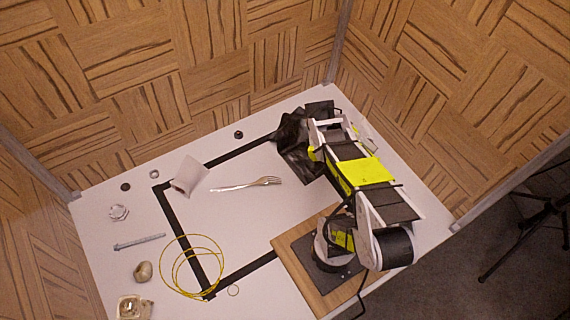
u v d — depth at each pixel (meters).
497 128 0.744
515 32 0.630
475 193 0.876
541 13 0.582
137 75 0.786
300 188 1.005
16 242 0.567
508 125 0.720
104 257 0.887
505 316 1.544
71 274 0.731
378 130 1.107
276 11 0.861
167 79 0.840
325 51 1.086
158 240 0.914
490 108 0.738
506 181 0.758
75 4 0.609
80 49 0.673
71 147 0.840
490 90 0.720
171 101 0.900
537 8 0.583
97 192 0.974
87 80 0.730
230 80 0.958
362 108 1.130
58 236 0.767
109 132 0.868
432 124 0.899
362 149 0.647
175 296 0.848
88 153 0.883
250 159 1.046
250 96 1.056
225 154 1.051
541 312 1.559
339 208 0.531
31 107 0.709
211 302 0.844
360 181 0.557
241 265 0.891
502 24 0.643
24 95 0.683
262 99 1.099
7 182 0.647
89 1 0.618
